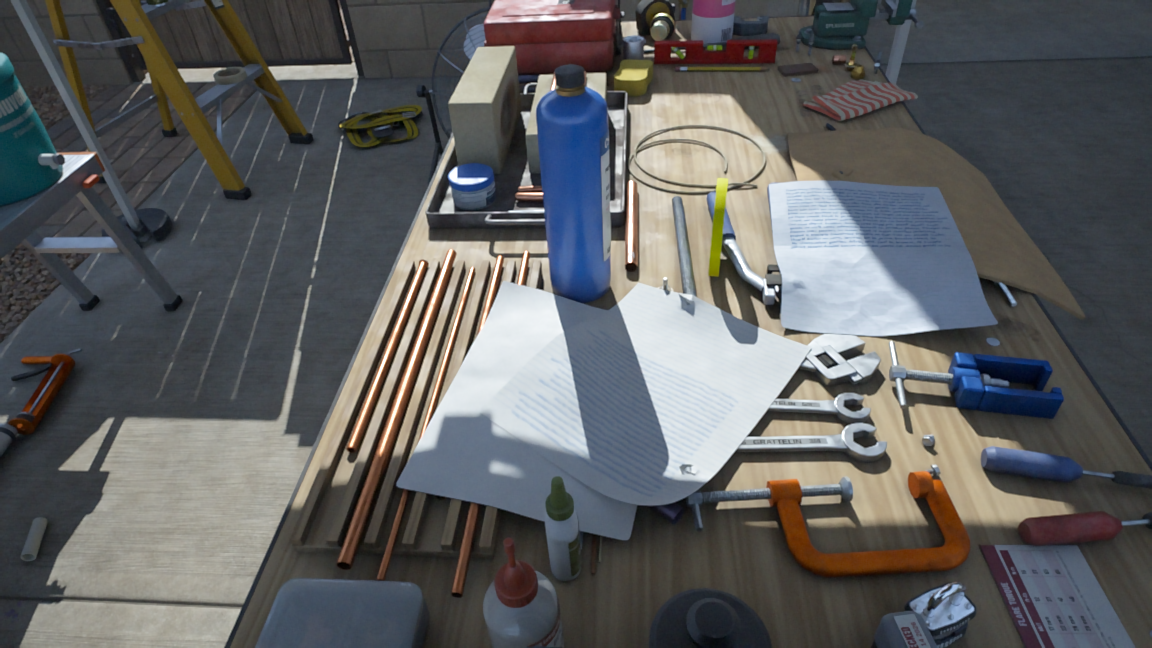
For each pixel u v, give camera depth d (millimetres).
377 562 594
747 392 707
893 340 764
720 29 1434
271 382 1851
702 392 707
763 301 826
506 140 1123
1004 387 686
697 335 775
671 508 599
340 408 733
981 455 636
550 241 802
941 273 805
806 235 888
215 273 2246
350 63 3453
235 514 1540
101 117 3261
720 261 891
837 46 1403
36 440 1740
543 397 691
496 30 1337
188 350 1967
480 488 621
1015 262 847
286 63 3476
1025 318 779
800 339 774
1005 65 3141
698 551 586
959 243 842
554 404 685
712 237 793
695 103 1252
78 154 1772
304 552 605
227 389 1840
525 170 1093
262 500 1565
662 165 1088
